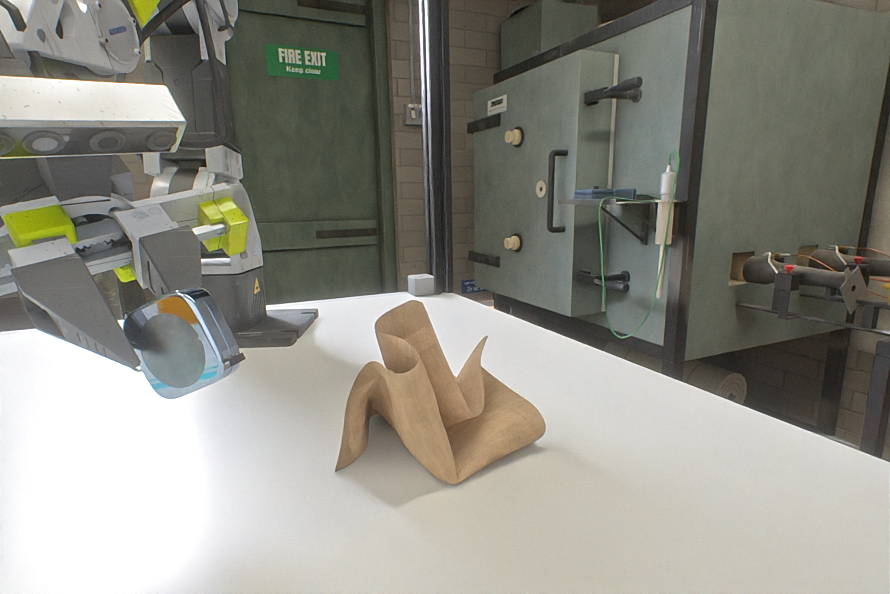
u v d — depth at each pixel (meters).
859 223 1.599
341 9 2.184
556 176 1.520
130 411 0.344
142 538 0.215
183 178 0.471
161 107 0.259
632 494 0.238
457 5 2.297
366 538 0.211
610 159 1.484
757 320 1.483
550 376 0.391
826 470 0.257
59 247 0.246
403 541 0.209
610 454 0.274
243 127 2.130
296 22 2.141
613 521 0.219
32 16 0.265
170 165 0.491
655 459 0.268
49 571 0.199
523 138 1.653
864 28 1.429
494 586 0.184
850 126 1.488
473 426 0.277
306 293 2.368
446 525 0.218
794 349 1.917
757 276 1.339
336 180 2.329
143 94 0.256
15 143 0.222
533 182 1.629
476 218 2.003
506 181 1.774
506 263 1.833
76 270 0.239
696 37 1.207
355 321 0.576
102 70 0.328
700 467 0.260
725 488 0.242
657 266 1.384
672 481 0.248
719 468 0.259
